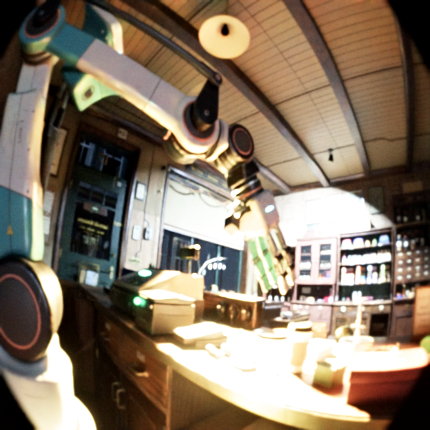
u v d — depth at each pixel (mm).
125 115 3260
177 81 2578
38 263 263
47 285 237
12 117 223
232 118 3170
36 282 214
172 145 418
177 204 4263
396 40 1234
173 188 4238
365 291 3431
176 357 569
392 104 2026
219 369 510
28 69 274
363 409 239
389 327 2877
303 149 3372
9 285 187
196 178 4415
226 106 2942
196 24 1808
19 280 199
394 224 2896
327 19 1448
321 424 266
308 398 337
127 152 3472
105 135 3140
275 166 4316
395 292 2937
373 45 1457
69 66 434
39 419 160
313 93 2402
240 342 798
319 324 817
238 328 1067
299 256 4416
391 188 3348
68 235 2697
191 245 4462
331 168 3971
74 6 1400
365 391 259
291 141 3221
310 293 4287
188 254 1215
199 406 652
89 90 480
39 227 270
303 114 2803
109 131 3209
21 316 190
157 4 1528
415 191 2759
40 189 287
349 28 1429
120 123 3319
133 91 347
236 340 826
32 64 279
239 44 1329
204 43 1330
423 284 2485
